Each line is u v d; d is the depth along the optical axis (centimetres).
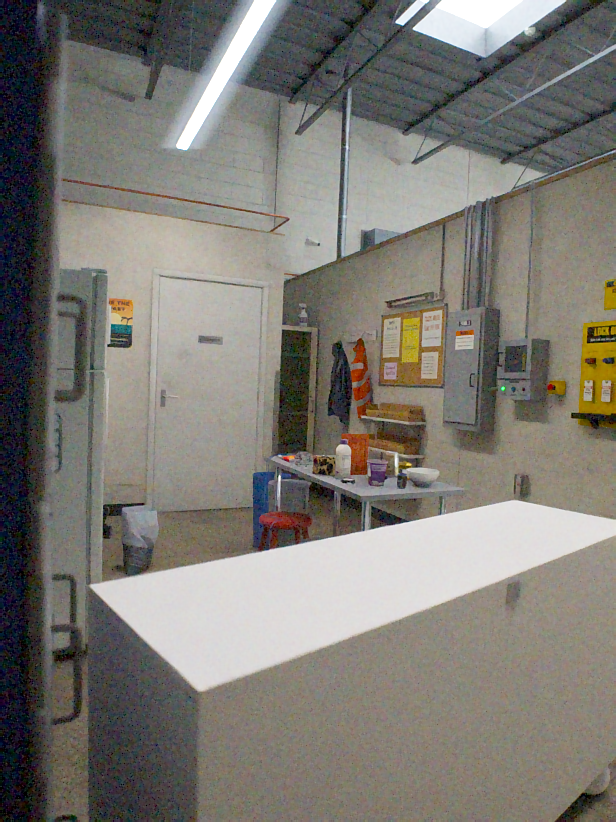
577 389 300.3
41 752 37.3
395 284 467.4
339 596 93.5
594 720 141.0
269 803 70.3
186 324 475.6
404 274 455.4
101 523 223.3
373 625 82.5
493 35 577.9
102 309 219.2
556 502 311.3
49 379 37.3
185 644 73.9
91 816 93.3
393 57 607.1
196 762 63.3
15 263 35.5
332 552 118.2
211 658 70.4
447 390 380.0
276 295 509.8
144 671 74.7
